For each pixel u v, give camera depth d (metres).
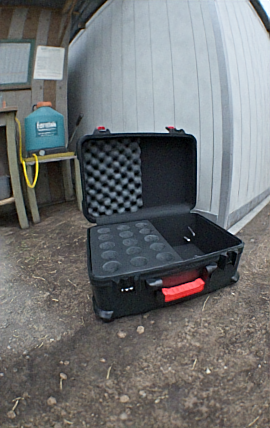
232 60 0.736
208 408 0.218
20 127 1.253
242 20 0.787
